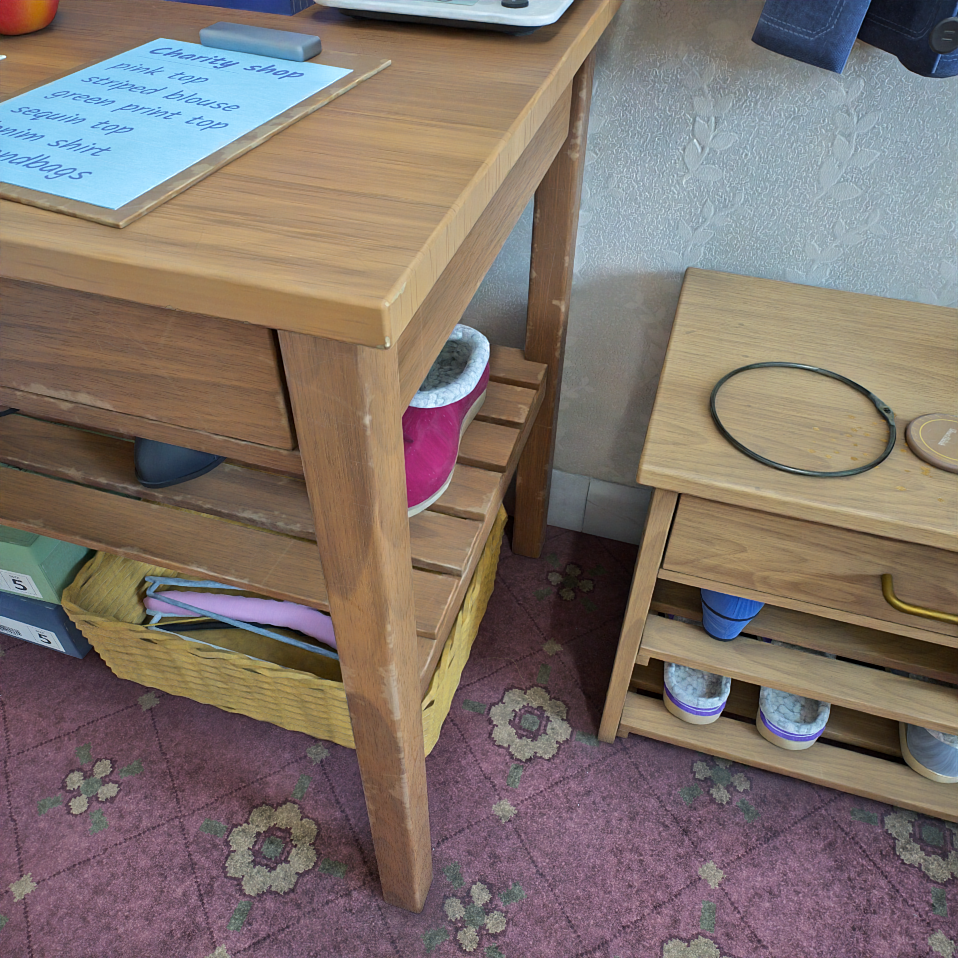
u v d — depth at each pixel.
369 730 0.586
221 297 0.319
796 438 0.675
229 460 0.829
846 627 0.861
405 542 0.477
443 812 0.911
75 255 0.327
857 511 0.616
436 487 0.773
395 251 0.326
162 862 0.869
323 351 0.354
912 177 0.778
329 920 0.830
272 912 0.835
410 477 0.742
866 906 0.844
